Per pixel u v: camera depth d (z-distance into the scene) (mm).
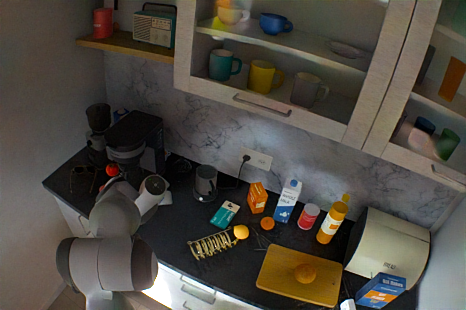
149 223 1171
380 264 1030
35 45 908
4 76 810
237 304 1118
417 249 1015
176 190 1350
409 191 1118
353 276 1082
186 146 1495
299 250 1172
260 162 1350
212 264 1066
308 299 967
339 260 1146
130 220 556
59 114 1219
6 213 1004
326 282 1034
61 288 1532
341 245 1214
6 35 734
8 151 954
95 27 1075
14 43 792
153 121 1199
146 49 1018
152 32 1007
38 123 1097
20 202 1093
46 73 1039
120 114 1412
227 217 1255
